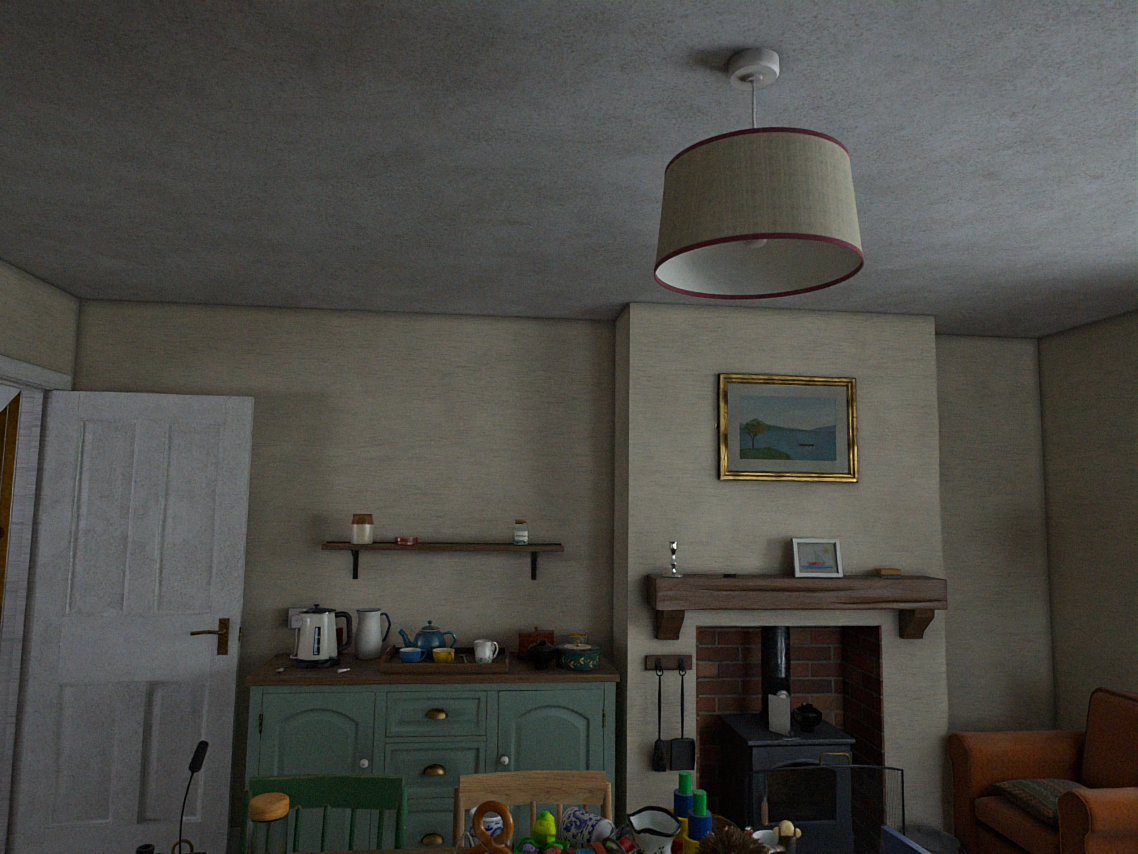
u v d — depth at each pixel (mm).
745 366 3287
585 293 3126
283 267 2834
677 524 3188
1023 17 1318
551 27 1366
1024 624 3680
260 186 2092
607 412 3559
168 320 3383
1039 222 2267
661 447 3213
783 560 3222
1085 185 2001
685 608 3002
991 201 2116
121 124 1752
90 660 3062
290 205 2226
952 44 1398
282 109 1672
